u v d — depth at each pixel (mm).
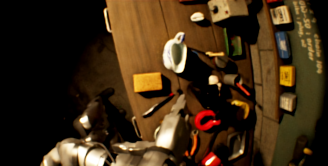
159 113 596
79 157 203
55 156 240
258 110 714
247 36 671
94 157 204
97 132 1376
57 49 1180
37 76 1149
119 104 1396
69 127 1297
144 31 542
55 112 1243
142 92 570
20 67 1071
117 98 1385
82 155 204
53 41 1157
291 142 454
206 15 589
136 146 247
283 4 372
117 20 513
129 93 559
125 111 1403
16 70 1056
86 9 1131
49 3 1075
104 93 1303
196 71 606
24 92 1116
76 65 1252
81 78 1279
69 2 982
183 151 246
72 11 1163
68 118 1286
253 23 599
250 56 694
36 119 1185
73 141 249
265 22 520
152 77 542
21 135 873
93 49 1274
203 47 604
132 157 204
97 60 1297
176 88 599
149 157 193
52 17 1114
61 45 1187
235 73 659
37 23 1071
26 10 994
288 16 339
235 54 643
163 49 567
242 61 662
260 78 657
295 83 422
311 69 329
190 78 607
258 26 572
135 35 536
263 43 576
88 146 222
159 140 227
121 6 508
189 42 587
